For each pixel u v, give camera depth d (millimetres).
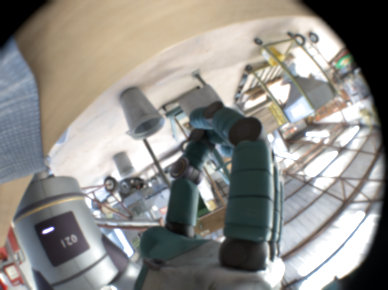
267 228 61
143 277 81
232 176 85
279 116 4315
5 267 503
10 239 871
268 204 64
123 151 2369
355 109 3238
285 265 2500
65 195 384
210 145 195
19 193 55
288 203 4587
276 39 976
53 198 339
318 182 4066
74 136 1240
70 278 263
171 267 81
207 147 190
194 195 168
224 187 9779
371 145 2067
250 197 68
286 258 2702
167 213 162
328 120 6266
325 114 6241
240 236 62
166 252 105
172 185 179
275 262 75
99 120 1276
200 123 152
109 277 356
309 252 2211
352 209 1822
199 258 92
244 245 59
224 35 853
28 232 251
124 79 965
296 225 3467
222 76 1562
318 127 7486
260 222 60
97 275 327
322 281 1092
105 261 389
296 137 8980
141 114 1023
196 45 907
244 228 63
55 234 297
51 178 361
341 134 4523
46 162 456
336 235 1792
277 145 5190
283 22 666
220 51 1068
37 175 401
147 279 77
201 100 1212
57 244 288
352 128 3918
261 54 1270
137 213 7302
